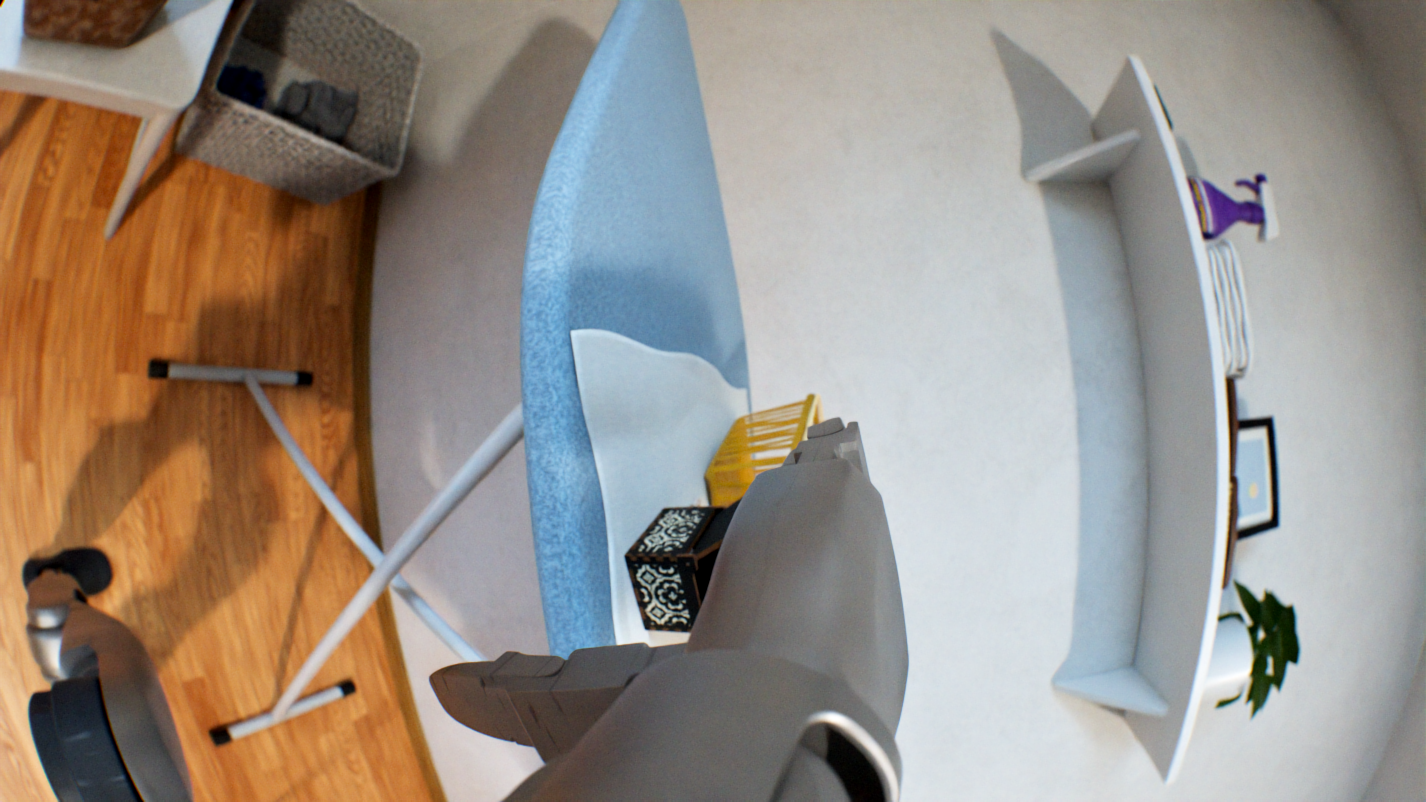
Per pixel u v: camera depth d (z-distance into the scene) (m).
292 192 0.803
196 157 0.555
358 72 0.858
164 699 0.164
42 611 0.139
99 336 0.408
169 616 0.494
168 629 0.484
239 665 0.612
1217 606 0.408
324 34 0.699
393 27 0.769
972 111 0.683
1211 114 0.552
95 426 0.401
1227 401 0.436
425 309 0.953
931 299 0.705
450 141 0.956
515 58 0.918
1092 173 0.606
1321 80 0.427
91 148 0.314
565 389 0.269
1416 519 0.362
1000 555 0.672
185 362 0.595
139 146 0.295
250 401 0.740
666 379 0.387
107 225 0.376
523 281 0.277
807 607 0.106
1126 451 0.622
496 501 0.894
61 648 0.113
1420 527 0.352
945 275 0.700
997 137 0.674
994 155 0.676
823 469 0.150
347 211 0.968
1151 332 0.573
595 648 0.140
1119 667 0.607
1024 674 0.652
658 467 0.364
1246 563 0.544
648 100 0.389
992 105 0.674
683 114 0.469
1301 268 0.507
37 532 0.252
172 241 0.545
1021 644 0.657
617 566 0.296
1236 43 0.509
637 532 0.325
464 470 0.464
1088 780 0.602
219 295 0.664
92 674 0.121
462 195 0.936
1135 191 0.541
